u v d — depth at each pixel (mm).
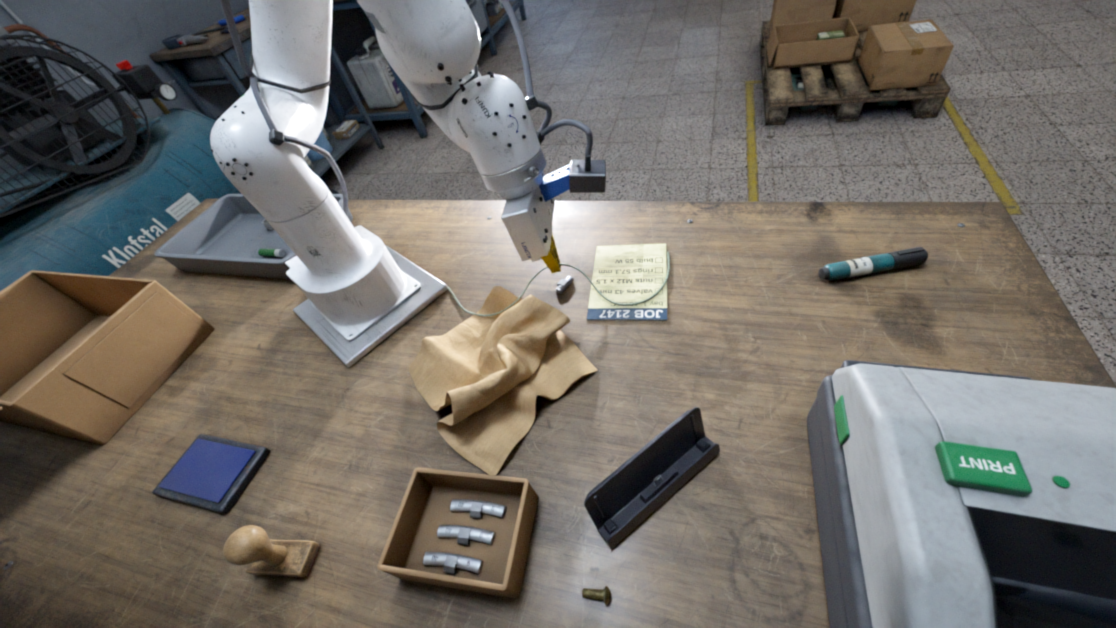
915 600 223
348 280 577
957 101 2282
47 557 486
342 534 446
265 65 503
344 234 561
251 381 608
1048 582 218
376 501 463
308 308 671
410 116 2991
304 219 515
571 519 418
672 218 685
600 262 643
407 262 705
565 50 3770
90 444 582
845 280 549
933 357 463
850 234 599
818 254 585
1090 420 262
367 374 580
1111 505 228
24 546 500
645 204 720
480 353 549
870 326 500
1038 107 2133
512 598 383
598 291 593
